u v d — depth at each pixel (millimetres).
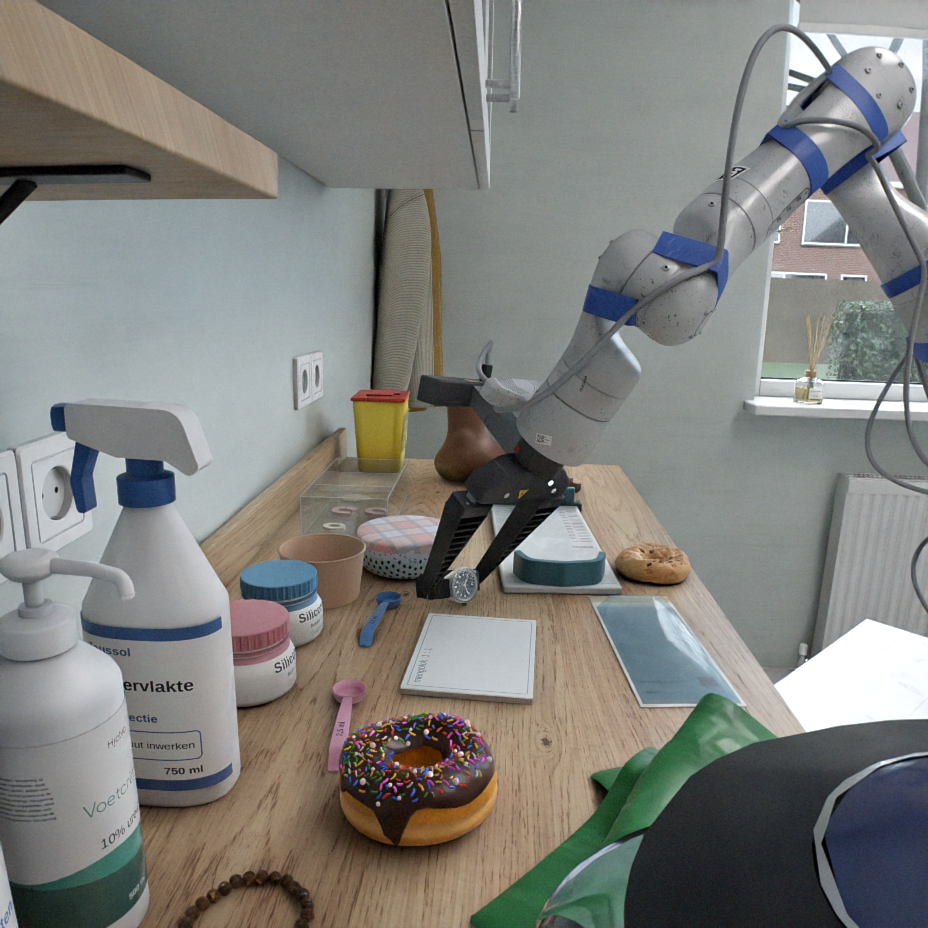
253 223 957
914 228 699
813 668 909
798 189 635
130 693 442
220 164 315
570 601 808
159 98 254
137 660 437
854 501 2075
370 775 435
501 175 2015
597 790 494
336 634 717
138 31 538
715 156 1975
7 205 305
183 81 673
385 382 1914
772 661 2306
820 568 2228
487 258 2068
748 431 2143
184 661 440
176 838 438
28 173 293
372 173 1201
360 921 382
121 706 351
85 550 580
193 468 428
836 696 843
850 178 729
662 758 466
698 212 618
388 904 394
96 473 593
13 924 274
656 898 120
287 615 608
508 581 833
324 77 662
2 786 318
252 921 380
